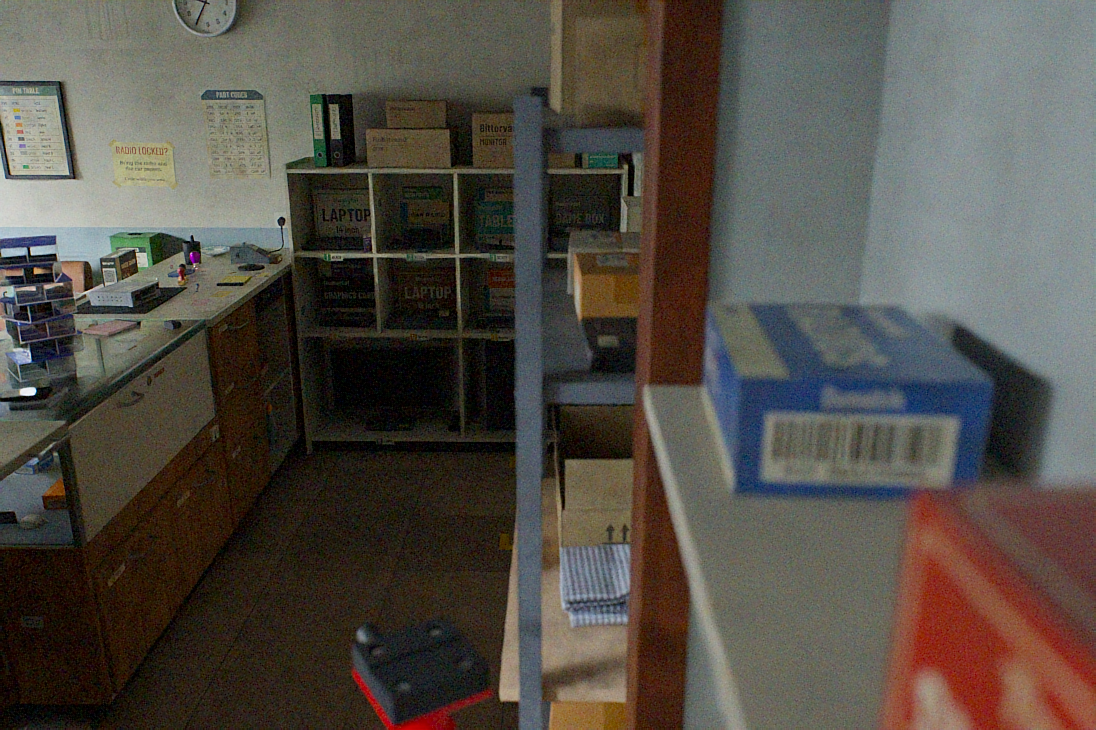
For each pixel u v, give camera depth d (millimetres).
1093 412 585
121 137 4438
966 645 282
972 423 620
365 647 1001
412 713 930
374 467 4330
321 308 4658
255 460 3746
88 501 2439
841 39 949
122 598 2600
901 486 638
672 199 990
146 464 2784
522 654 1371
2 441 2171
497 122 4036
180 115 4402
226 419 3414
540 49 4284
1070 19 613
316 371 4579
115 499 2589
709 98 957
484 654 2936
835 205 1001
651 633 1157
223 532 3389
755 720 423
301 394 4483
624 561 1636
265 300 3828
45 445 2200
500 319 4351
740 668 460
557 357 1367
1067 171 616
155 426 2845
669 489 683
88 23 4280
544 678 1431
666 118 964
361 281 4548
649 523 1110
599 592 1556
